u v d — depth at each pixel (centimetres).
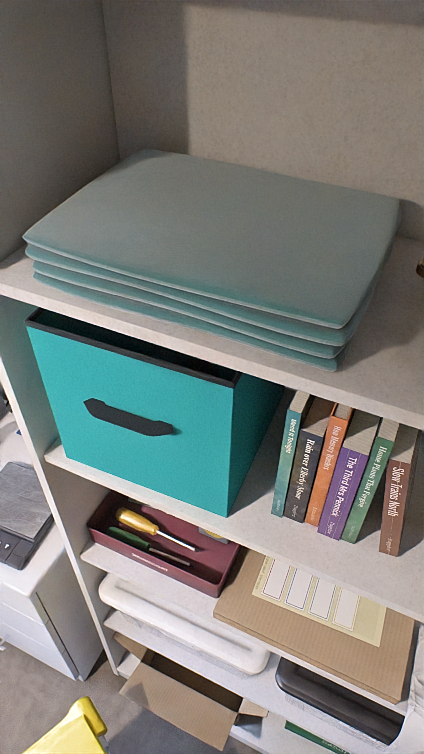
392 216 59.3
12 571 112.6
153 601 117.8
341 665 91.8
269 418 87.9
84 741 112.6
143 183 64.7
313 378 49.6
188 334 54.1
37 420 80.8
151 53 67.6
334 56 59.0
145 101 72.1
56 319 70.9
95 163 74.8
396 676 90.6
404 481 62.1
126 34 67.4
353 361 51.3
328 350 48.0
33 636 138.4
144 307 55.1
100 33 67.6
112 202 61.4
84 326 78.1
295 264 52.0
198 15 62.3
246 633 98.0
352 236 56.1
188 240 54.7
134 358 61.4
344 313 46.7
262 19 59.7
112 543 106.6
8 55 55.7
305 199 62.2
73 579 130.7
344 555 73.0
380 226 57.6
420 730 87.1
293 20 58.5
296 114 64.7
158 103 71.5
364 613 98.1
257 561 105.4
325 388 49.2
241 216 58.9
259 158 70.4
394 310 57.2
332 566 71.9
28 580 111.2
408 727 87.9
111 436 74.9
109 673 161.9
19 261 63.8
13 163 60.9
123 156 79.3
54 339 65.2
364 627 96.3
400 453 61.2
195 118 70.6
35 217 66.9
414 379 49.6
